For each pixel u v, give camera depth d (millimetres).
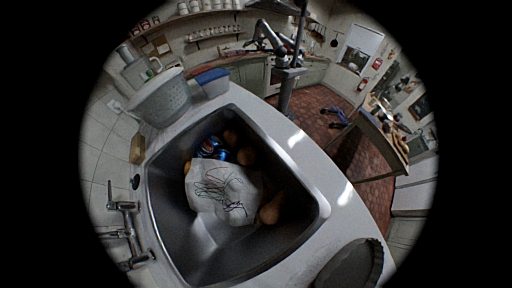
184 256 116
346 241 101
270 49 1114
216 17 381
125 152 167
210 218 279
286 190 262
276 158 199
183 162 293
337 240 106
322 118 1486
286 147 197
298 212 200
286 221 202
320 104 1697
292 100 1703
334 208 137
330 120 1474
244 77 1017
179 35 366
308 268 88
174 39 370
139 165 177
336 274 67
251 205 258
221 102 277
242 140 378
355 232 105
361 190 891
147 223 111
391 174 396
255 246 166
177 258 97
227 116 283
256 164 370
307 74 1588
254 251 148
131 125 222
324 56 1559
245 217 248
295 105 1625
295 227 154
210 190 259
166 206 180
